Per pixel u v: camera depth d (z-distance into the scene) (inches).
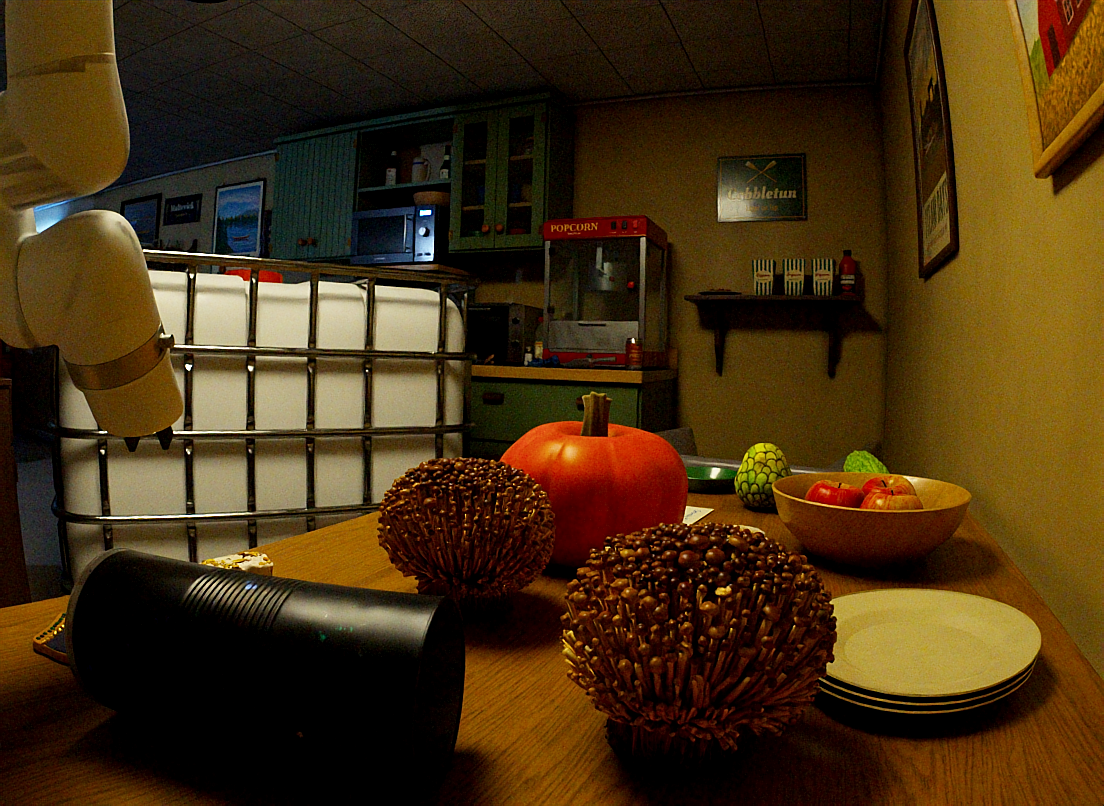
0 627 14.37
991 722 11.94
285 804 10.33
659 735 12.24
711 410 117.25
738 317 115.77
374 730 10.15
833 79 108.11
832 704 14.63
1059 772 9.01
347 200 133.97
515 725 14.33
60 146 13.12
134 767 10.19
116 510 57.48
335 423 70.38
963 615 16.86
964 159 43.53
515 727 14.24
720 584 11.53
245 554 19.08
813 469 57.09
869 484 28.55
